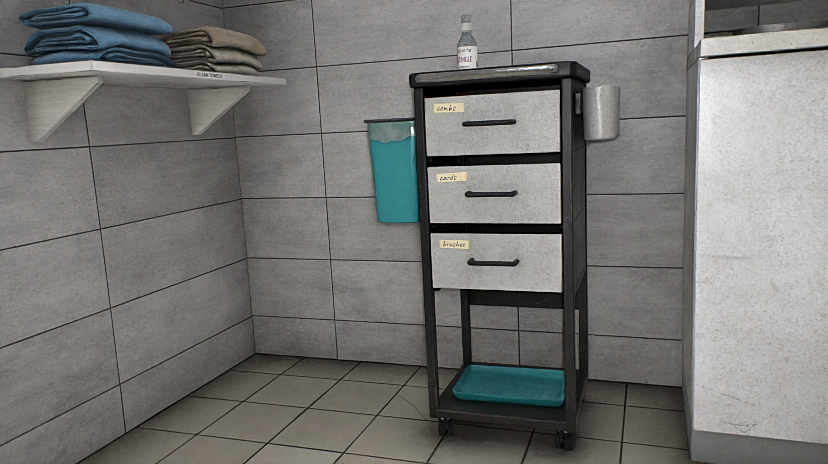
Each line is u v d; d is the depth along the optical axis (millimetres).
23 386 1448
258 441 1646
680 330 1812
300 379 2034
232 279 2155
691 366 1406
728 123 1261
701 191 1296
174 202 1891
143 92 1775
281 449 1598
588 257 1859
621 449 1520
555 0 1773
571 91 1354
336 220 2097
